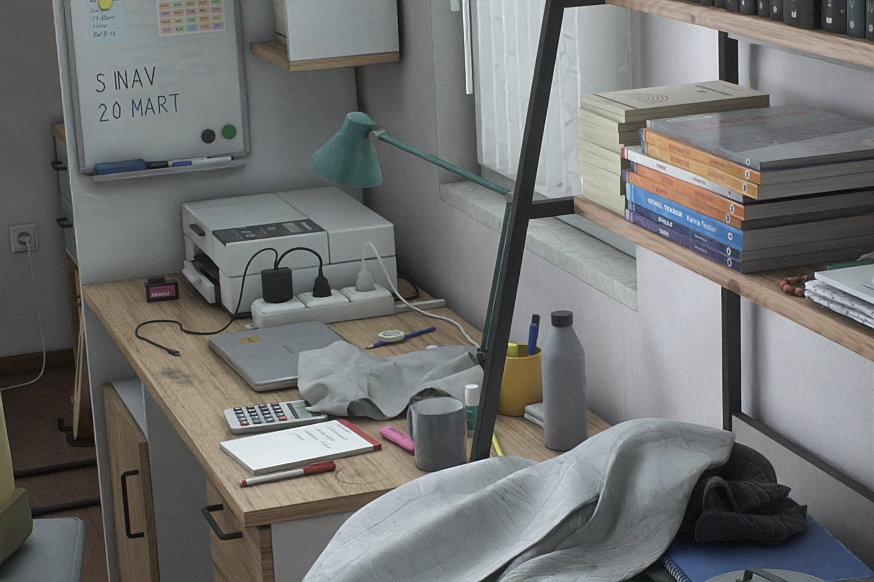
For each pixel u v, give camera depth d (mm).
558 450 3050
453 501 2510
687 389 2905
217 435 3202
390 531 2484
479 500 2464
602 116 2446
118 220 4183
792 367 2587
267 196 4221
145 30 4101
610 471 2386
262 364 3493
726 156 2152
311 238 3871
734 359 2687
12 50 5996
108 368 4249
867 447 2429
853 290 1918
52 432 5637
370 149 3359
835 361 2477
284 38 4130
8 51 5993
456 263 3840
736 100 2438
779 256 2151
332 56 3920
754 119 2313
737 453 2441
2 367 6195
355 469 3018
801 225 2149
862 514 2398
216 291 3931
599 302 3181
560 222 3515
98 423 4270
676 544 2356
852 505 2418
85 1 4049
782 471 2583
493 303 3305
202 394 3416
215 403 3364
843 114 2382
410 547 2436
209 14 4136
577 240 3380
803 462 2525
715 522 2317
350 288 3872
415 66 3926
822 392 2519
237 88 4191
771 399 2655
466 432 3004
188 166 4145
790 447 2563
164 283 4020
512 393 3211
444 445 2973
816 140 2175
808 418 2563
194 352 3663
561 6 2491
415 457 3009
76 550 3557
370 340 3684
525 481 2475
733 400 2701
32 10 5988
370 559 2441
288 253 3863
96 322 4218
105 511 4320
